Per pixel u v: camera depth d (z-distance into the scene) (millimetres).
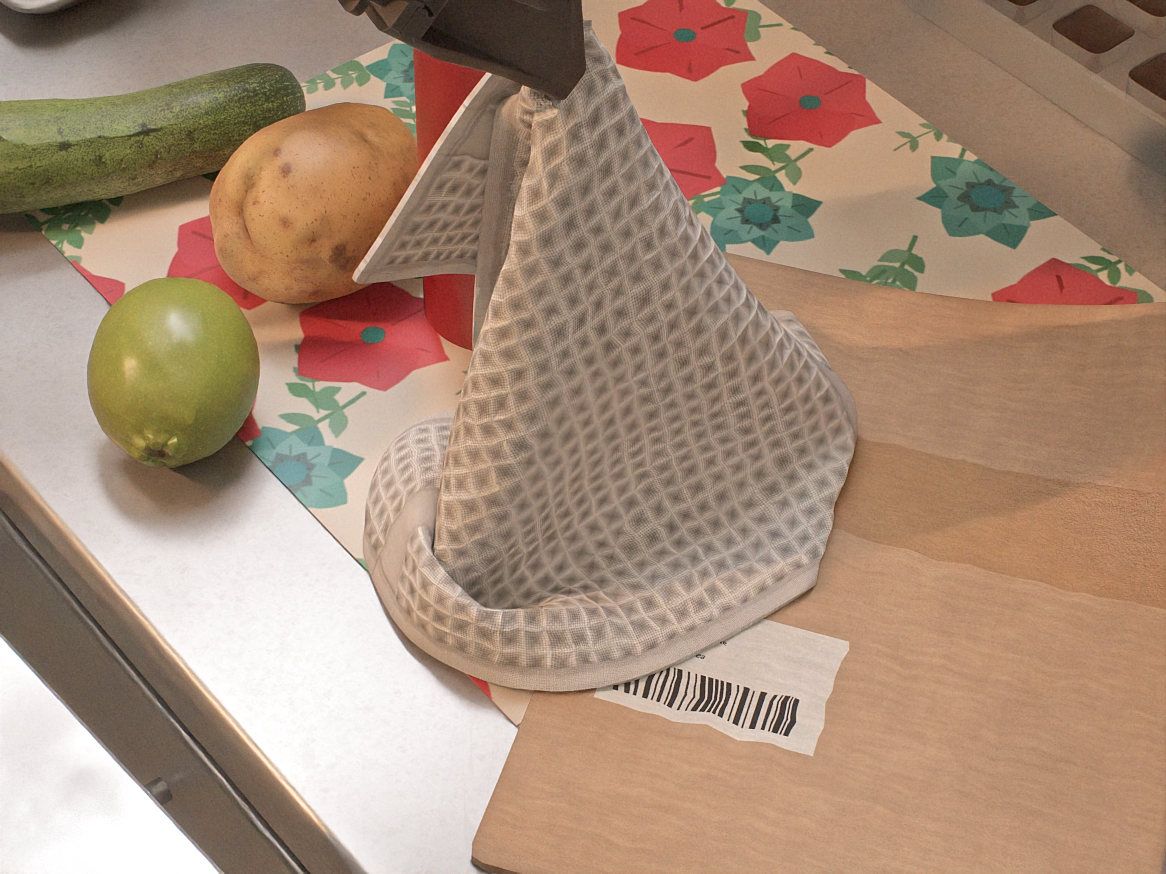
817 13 1034
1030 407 856
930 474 839
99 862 680
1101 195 953
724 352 771
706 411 786
